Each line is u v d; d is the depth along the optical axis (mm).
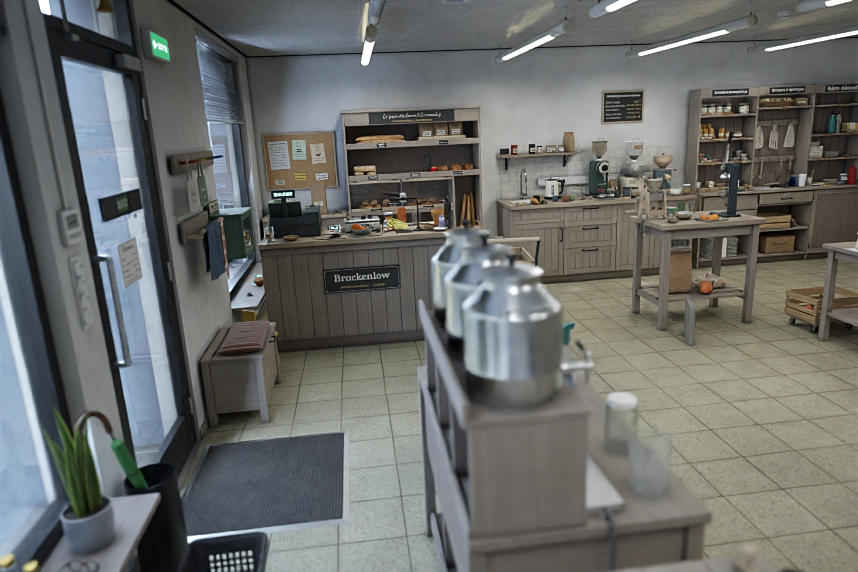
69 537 1936
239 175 6001
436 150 6774
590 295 6237
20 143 1944
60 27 2249
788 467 3056
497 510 1441
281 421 3803
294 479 3144
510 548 1456
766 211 7465
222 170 5230
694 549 1542
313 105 6518
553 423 1404
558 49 6705
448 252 1962
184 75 3863
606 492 1574
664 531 1530
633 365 4413
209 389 3692
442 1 3979
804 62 7101
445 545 2316
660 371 4287
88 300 2243
